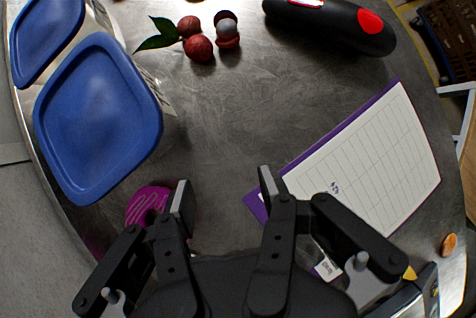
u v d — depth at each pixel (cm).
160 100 20.5
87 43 14.9
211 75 28.2
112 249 8.7
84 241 23.3
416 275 29.2
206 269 7.5
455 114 114.1
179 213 11.3
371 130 28.3
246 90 28.4
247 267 7.4
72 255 21.5
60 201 22.8
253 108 28.7
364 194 29.3
